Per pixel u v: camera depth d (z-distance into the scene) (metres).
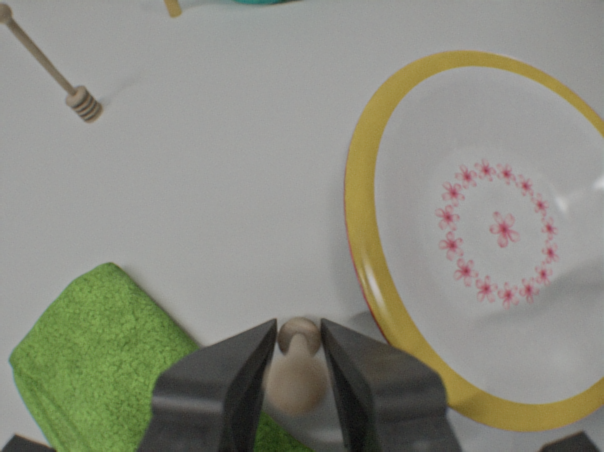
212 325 0.154
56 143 0.188
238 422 0.090
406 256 0.133
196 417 0.060
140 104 0.194
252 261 0.163
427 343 0.107
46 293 0.157
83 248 0.166
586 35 0.230
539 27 0.226
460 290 0.151
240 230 0.168
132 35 0.218
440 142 0.165
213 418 0.060
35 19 0.246
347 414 0.093
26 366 0.108
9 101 0.206
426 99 0.147
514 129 0.165
